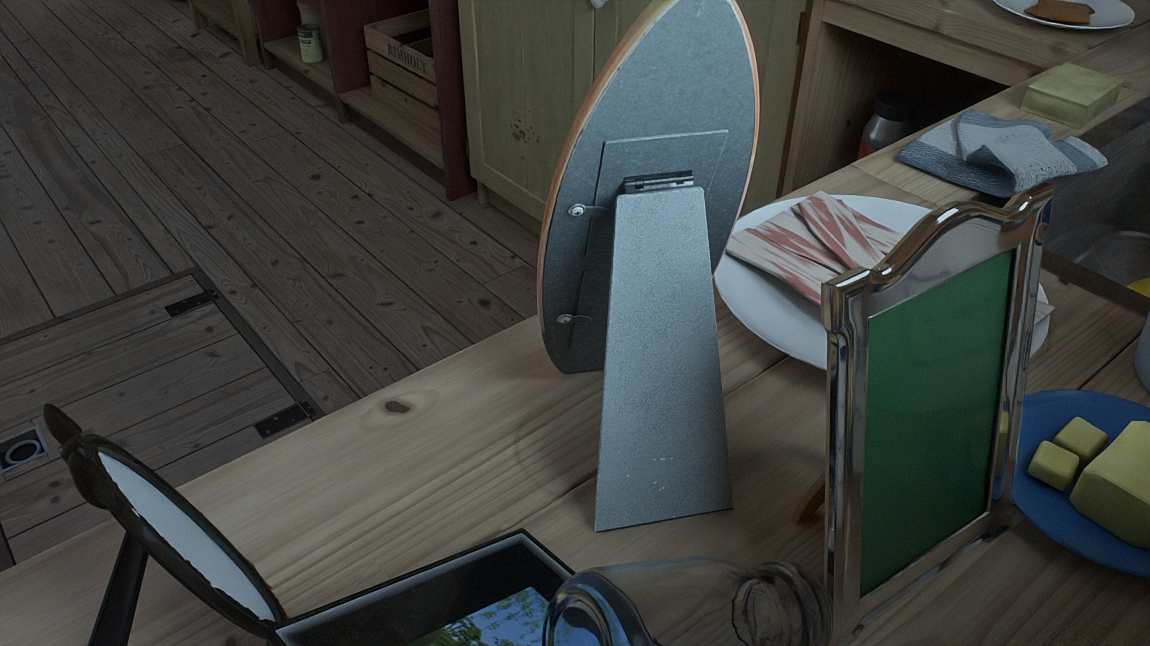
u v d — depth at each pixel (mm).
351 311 2082
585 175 404
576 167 398
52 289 2148
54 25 3586
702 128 392
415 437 531
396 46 2554
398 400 556
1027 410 530
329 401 1843
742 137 403
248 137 2782
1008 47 1084
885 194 758
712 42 348
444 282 2174
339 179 2572
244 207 2450
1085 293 647
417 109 2611
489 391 563
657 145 394
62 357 1949
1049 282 658
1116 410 531
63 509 1613
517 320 2057
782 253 648
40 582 448
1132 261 942
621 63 349
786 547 469
